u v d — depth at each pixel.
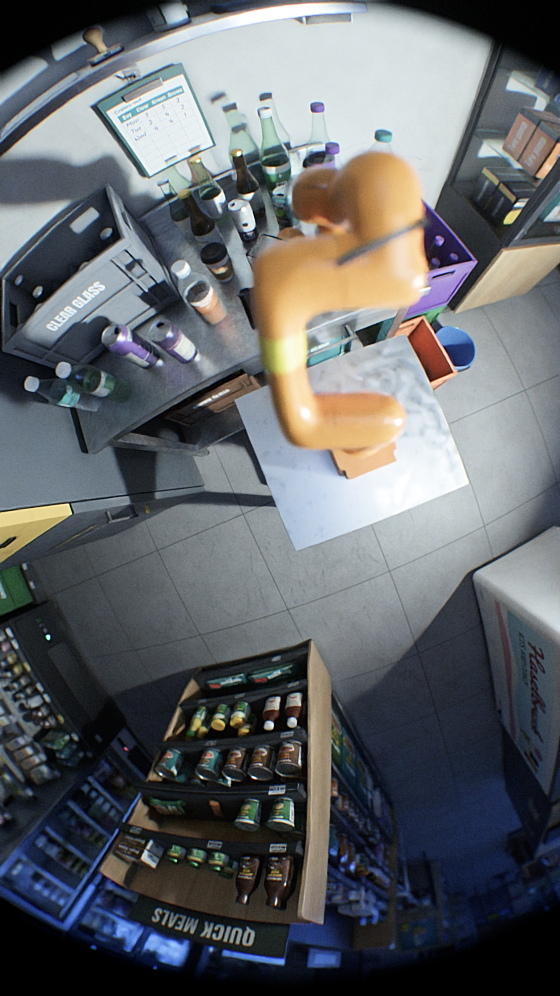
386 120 0.395
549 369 1.224
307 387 0.345
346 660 1.516
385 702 1.497
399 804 1.530
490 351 1.286
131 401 0.684
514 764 1.101
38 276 0.525
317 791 0.672
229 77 0.224
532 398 1.262
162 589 1.656
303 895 0.278
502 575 1.144
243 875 0.357
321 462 0.641
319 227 0.355
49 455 0.601
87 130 0.240
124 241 0.393
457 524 1.384
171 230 0.640
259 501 1.531
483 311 1.270
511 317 1.240
